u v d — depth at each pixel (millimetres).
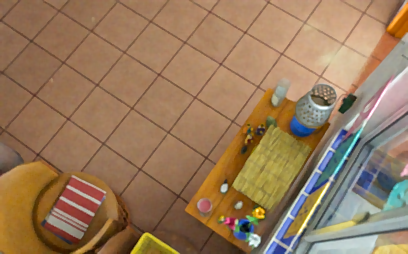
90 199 2018
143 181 2519
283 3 2862
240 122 2614
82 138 2611
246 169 1604
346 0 2855
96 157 2571
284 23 2815
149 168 2541
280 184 1574
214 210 1757
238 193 1774
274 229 1659
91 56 2781
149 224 2441
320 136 1839
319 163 1488
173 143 2584
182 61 2751
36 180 1972
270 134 1658
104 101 2681
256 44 2773
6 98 2707
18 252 1651
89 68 2755
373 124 1375
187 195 2485
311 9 2842
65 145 2600
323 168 1479
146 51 2781
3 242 1646
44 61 2779
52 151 2591
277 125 1859
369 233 882
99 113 2657
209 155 2556
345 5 2844
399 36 2742
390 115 1268
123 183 2518
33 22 2871
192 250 1961
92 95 2696
